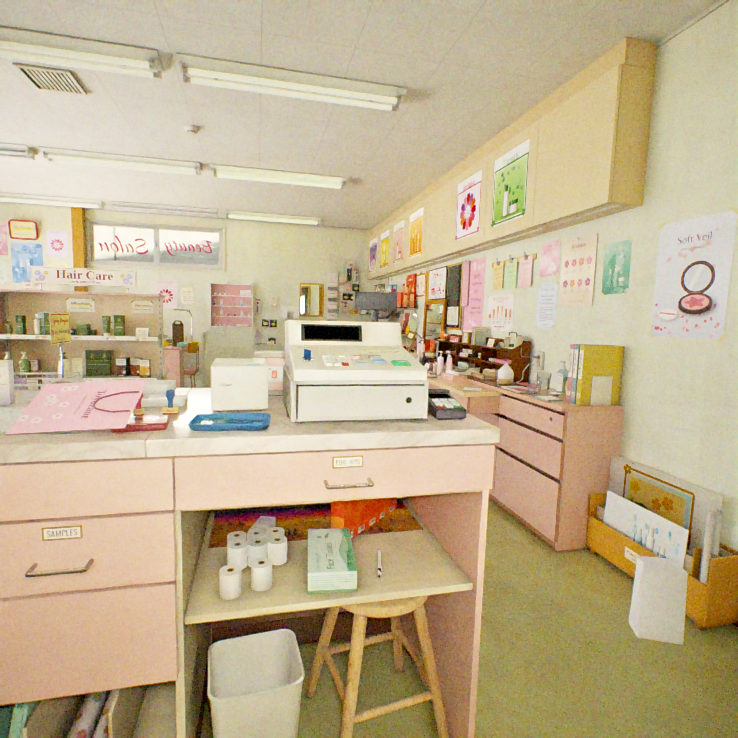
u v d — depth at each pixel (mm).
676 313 2084
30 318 3830
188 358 6570
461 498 1215
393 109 2808
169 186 4906
